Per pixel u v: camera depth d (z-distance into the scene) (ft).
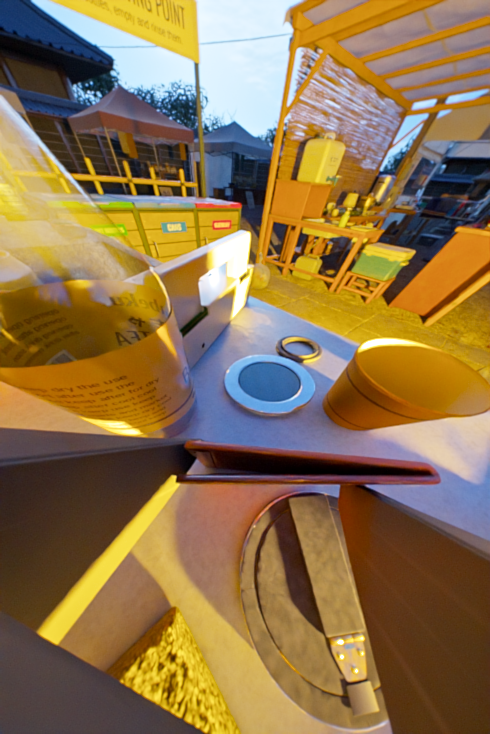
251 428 0.531
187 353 0.581
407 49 5.192
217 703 0.235
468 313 7.190
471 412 0.332
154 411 0.311
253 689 0.259
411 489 0.449
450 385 0.429
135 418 0.302
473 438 0.557
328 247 9.238
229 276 0.792
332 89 5.693
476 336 5.998
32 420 0.503
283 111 5.378
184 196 5.799
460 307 7.588
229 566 0.339
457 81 6.554
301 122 5.821
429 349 0.453
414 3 4.102
